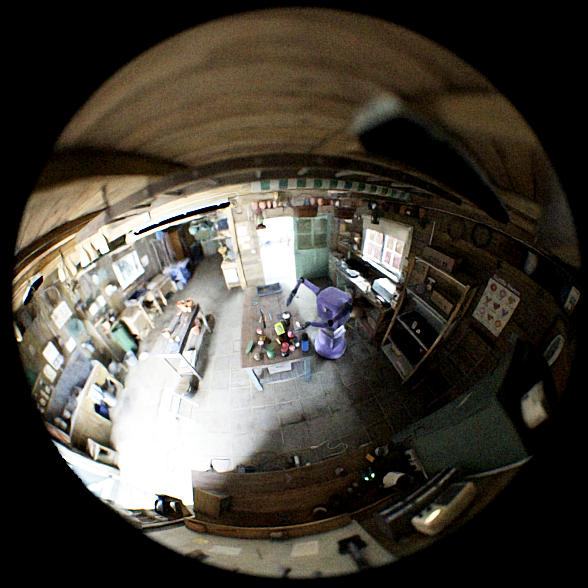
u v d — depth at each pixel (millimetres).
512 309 572
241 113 266
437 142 129
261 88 159
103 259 1781
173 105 115
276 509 375
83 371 801
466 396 523
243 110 250
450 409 584
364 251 3268
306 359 1790
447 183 264
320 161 534
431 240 1566
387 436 794
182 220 2493
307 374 2019
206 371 2256
